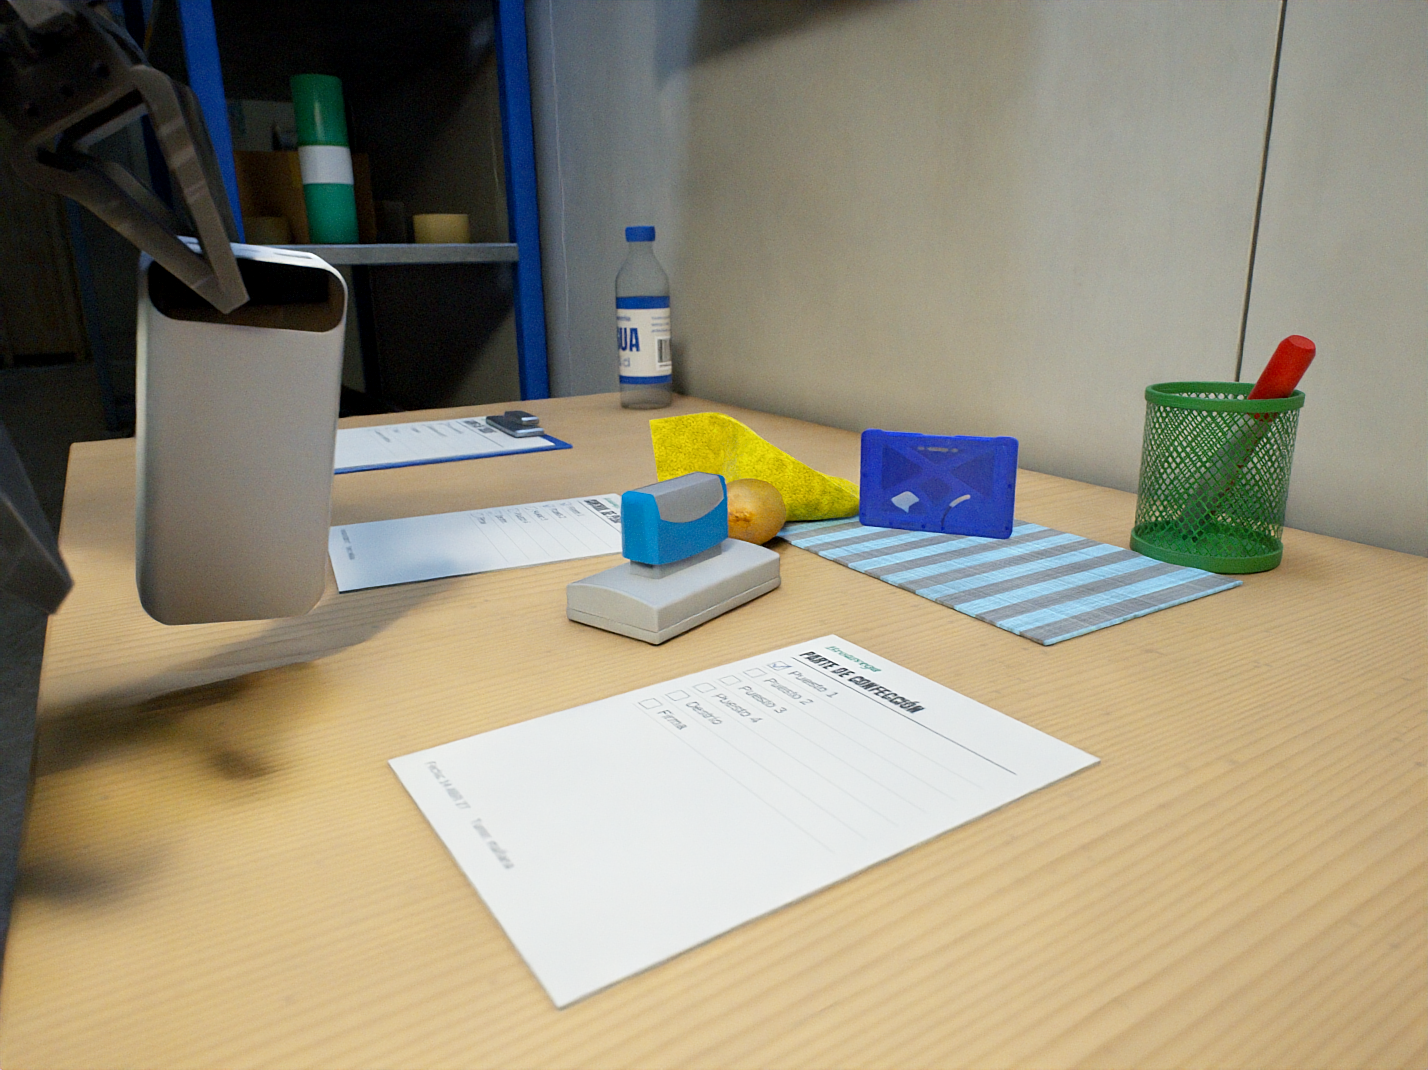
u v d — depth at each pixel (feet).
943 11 2.751
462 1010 0.789
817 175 3.330
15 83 0.963
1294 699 1.305
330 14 5.343
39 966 0.846
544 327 5.490
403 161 7.495
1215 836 1.005
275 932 0.884
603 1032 0.764
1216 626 1.560
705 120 3.862
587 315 5.086
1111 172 2.382
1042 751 1.170
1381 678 1.364
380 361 9.151
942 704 1.296
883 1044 0.748
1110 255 2.420
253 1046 0.756
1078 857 0.974
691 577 1.613
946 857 0.978
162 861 0.992
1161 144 2.262
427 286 7.468
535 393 5.544
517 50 5.078
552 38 4.938
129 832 1.044
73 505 2.468
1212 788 1.094
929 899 0.915
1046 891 0.923
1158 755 1.167
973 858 0.975
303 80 4.975
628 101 4.365
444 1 5.112
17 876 0.984
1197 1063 0.726
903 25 2.888
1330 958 0.831
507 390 6.304
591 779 1.124
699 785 1.108
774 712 1.281
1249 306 2.148
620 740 1.214
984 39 2.645
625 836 1.013
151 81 1.004
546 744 1.207
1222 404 1.731
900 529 2.104
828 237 3.332
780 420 3.552
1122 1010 0.778
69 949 0.867
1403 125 1.846
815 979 0.816
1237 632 1.535
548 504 2.378
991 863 0.967
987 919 0.886
